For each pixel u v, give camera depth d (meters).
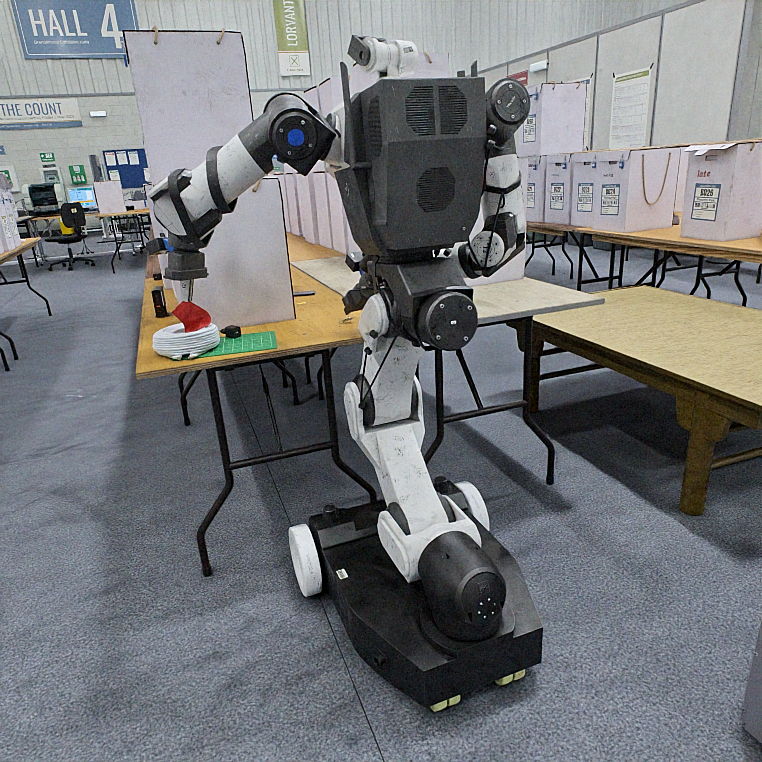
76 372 3.827
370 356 1.449
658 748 1.186
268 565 1.819
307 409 2.981
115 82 14.055
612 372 3.192
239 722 1.305
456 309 1.099
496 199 1.244
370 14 15.493
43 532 2.075
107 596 1.732
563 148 3.793
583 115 3.770
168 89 1.737
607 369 3.241
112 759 1.241
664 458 2.280
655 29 6.276
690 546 1.773
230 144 1.095
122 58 13.952
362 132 1.092
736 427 1.872
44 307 5.977
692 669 1.358
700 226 2.762
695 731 1.215
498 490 2.140
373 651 1.340
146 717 1.332
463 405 2.899
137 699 1.380
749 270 5.438
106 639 1.569
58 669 1.482
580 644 1.448
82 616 1.658
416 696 1.247
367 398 1.489
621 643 1.443
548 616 1.543
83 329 4.954
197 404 3.147
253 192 1.646
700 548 1.761
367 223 1.140
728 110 5.658
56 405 3.273
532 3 16.857
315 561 1.584
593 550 1.785
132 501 2.237
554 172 3.699
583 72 7.396
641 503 2.003
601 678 1.351
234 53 1.769
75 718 1.342
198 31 1.719
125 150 14.524
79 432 2.894
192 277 1.466
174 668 1.461
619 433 2.505
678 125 6.217
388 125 0.992
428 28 16.103
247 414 2.977
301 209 3.915
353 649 1.480
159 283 2.594
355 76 2.463
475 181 1.094
